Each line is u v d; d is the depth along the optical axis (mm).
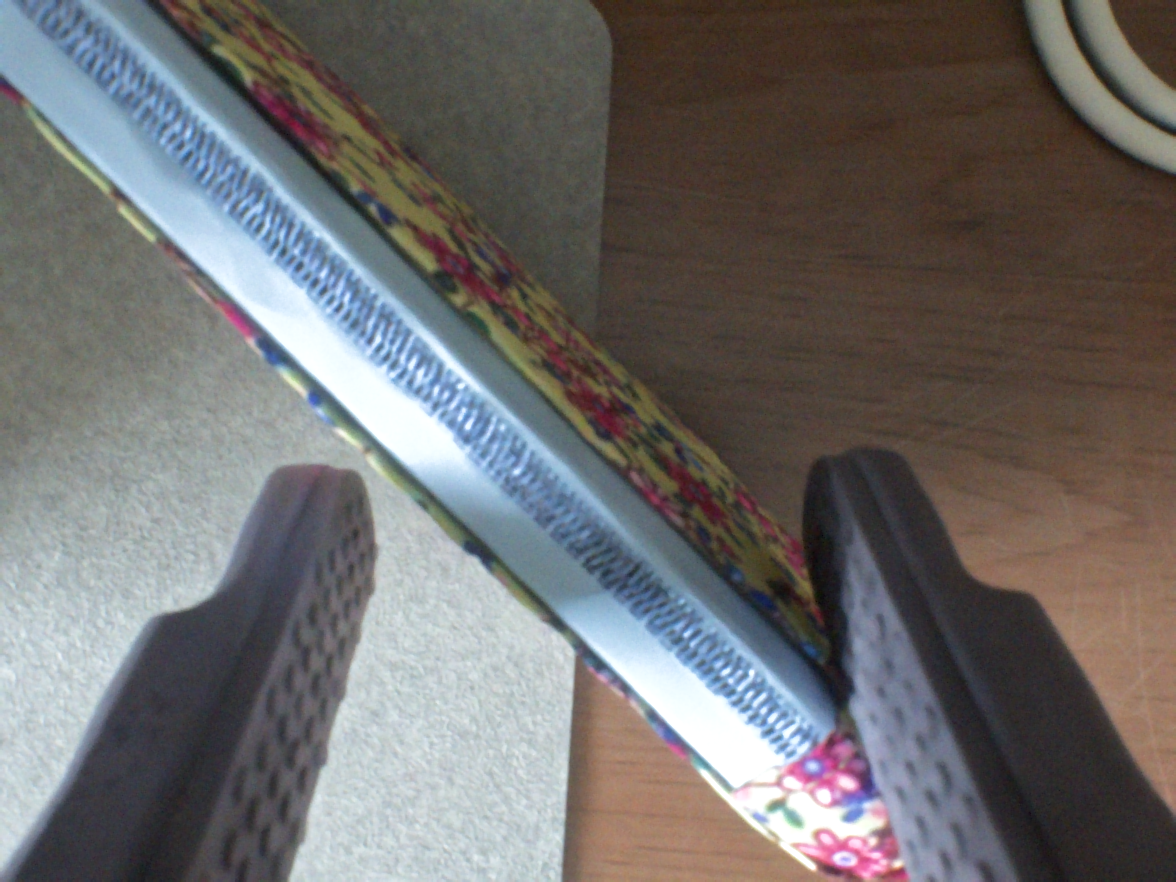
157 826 61
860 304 188
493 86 183
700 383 191
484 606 195
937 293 188
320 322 89
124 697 71
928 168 185
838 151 185
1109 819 60
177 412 192
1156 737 197
